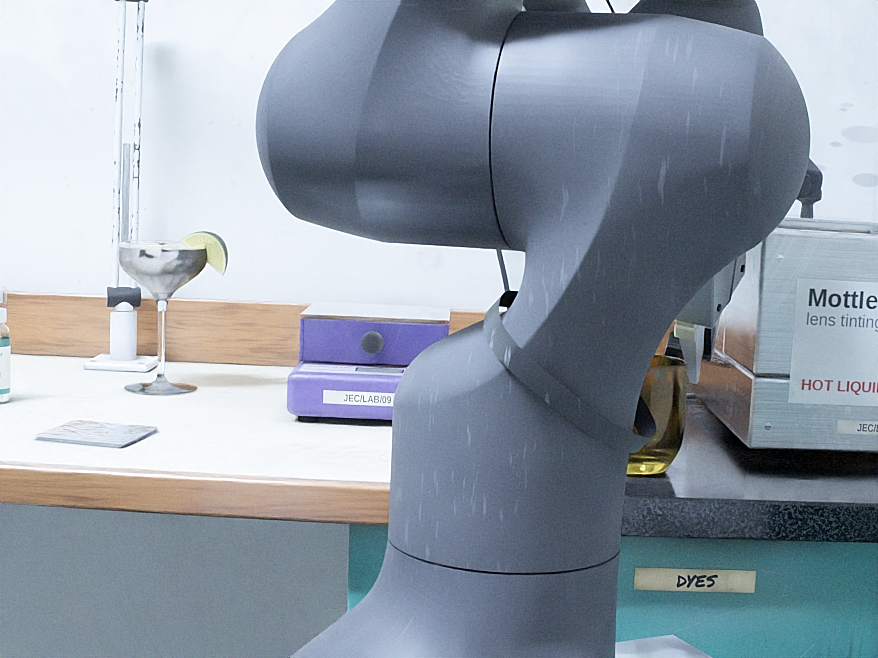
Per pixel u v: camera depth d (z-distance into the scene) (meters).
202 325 1.464
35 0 1.439
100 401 1.213
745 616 0.975
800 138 0.557
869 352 1.056
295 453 1.035
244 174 1.462
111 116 1.456
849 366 1.058
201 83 1.450
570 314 0.563
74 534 1.466
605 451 0.593
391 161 0.580
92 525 1.465
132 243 1.295
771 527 0.943
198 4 1.438
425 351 0.622
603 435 0.582
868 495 0.965
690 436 1.170
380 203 0.595
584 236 0.556
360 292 1.477
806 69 1.439
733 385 1.136
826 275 1.049
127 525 1.464
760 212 0.556
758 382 1.061
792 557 0.968
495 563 0.584
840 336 1.055
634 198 0.549
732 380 1.141
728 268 1.024
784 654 0.978
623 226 0.552
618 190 0.549
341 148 0.587
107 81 1.451
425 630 0.592
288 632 1.478
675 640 0.914
